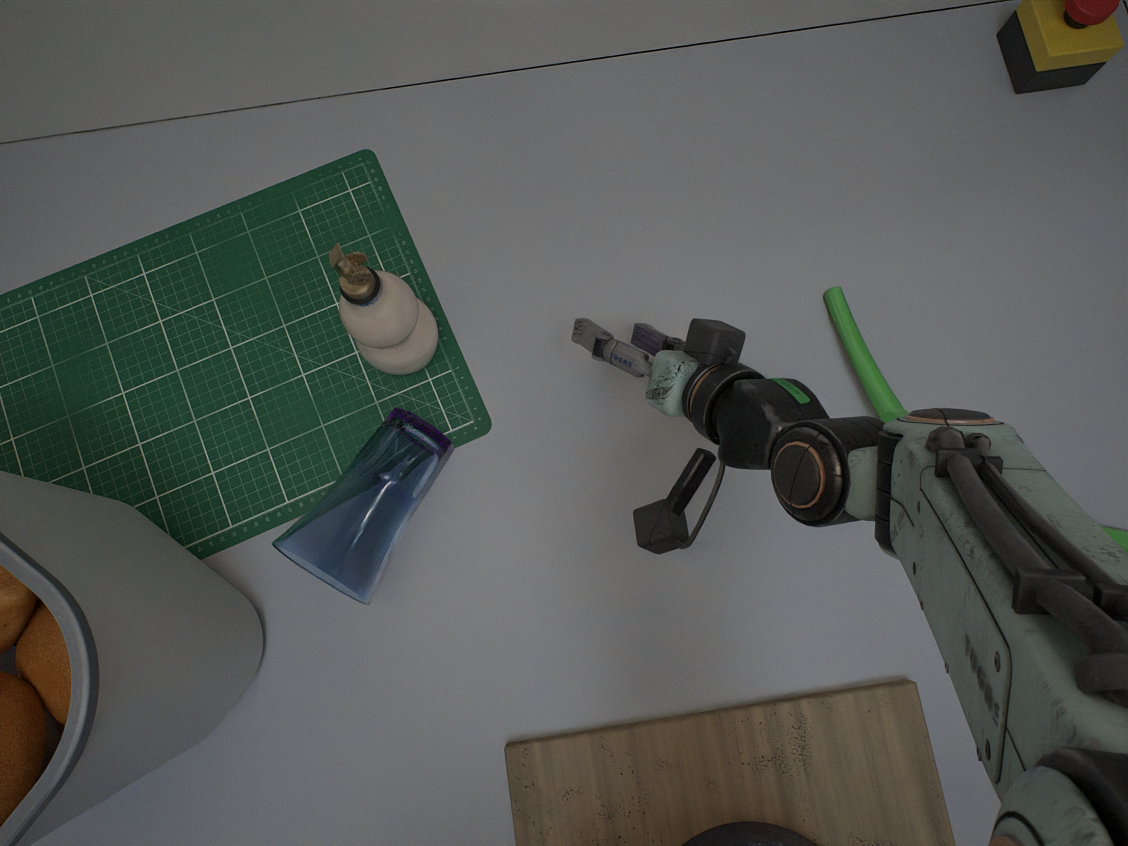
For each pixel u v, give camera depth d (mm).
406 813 564
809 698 563
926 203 668
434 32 641
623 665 585
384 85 697
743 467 368
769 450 350
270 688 585
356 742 576
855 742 555
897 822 543
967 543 187
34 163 689
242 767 573
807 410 359
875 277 653
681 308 649
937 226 663
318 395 635
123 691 375
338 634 594
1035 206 666
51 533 419
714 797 548
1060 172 673
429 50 661
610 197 674
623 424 628
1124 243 657
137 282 659
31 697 405
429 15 622
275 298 654
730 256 659
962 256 656
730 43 707
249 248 665
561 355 642
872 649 586
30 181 685
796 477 322
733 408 371
